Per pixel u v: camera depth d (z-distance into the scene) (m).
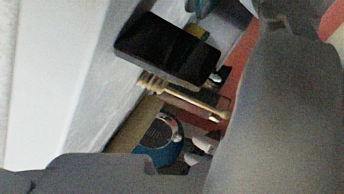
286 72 0.068
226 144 0.057
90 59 0.125
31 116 0.143
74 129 0.165
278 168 0.052
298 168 0.053
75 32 0.114
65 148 0.171
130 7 0.132
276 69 0.068
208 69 0.171
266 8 0.115
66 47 0.118
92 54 0.124
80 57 0.122
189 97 0.289
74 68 0.126
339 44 0.803
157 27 0.158
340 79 0.073
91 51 0.122
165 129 0.500
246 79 0.067
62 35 0.114
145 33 0.152
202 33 0.374
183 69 0.159
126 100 0.267
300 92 0.064
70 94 0.136
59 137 0.157
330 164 0.056
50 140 0.157
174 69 0.156
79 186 0.058
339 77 0.074
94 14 0.109
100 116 0.207
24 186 0.055
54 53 0.119
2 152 0.197
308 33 0.095
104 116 0.219
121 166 0.064
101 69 0.146
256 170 0.052
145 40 0.150
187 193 0.062
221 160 0.055
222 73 0.604
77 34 0.114
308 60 0.075
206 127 0.992
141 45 0.148
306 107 0.061
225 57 0.480
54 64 0.123
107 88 0.179
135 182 0.061
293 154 0.054
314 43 0.083
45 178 0.057
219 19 0.439
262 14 0.110
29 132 0.151
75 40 0.116
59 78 0.129
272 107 0.060
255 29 0.735
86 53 0.121
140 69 0.241
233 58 0.794
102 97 0.180
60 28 0.112
